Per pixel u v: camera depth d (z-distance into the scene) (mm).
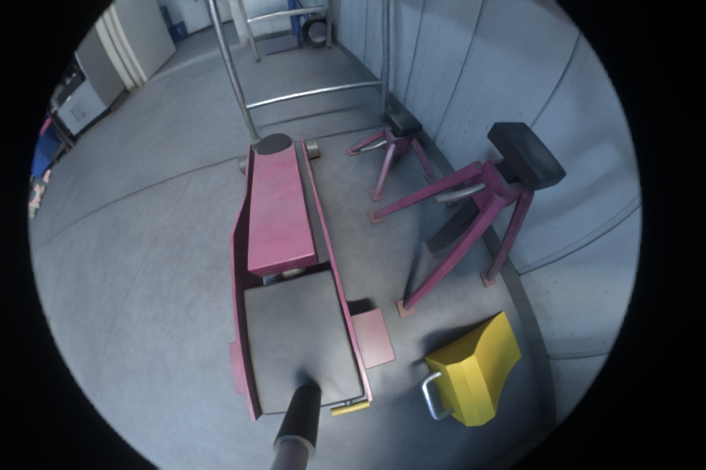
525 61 189
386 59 473
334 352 216
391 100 648
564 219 204
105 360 263
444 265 249
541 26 129
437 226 422
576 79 122
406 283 366
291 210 319
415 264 383
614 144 98
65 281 356
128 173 580
